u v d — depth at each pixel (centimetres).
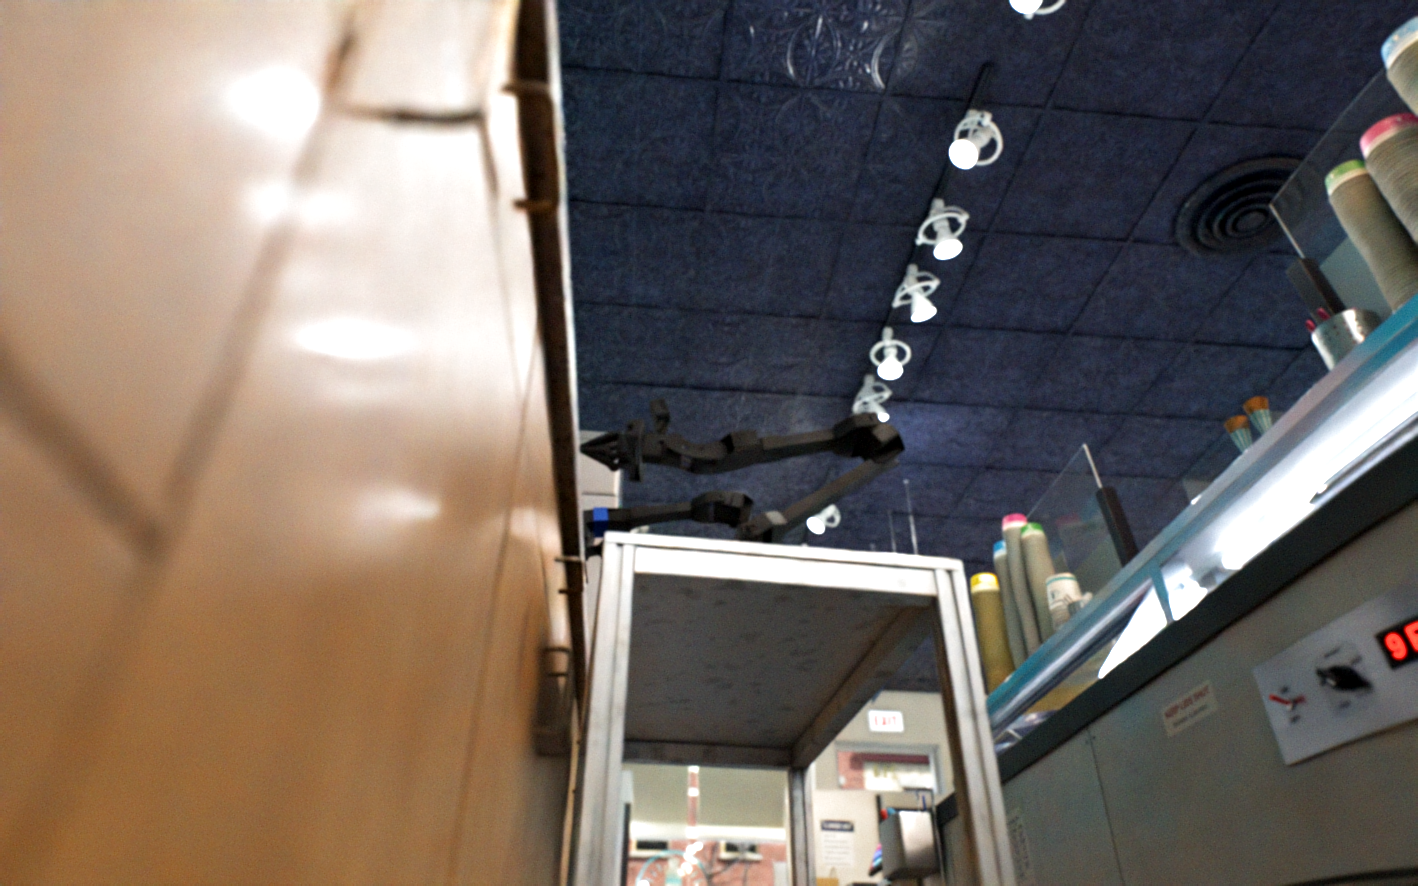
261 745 27.6
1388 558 113.8
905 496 572.2
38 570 16.9
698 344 450.8
